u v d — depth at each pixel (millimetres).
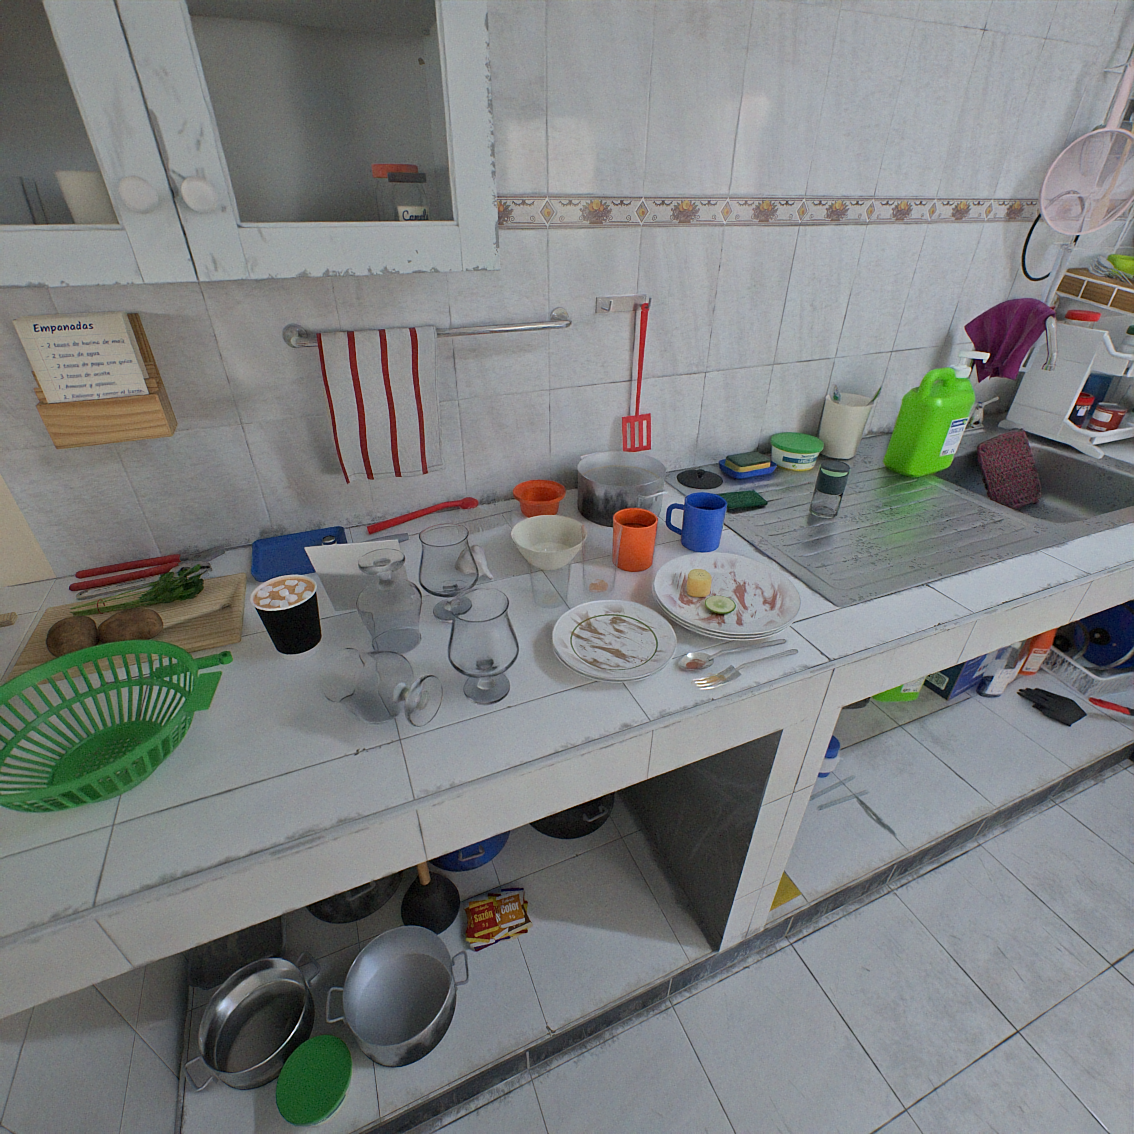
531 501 1243
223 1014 1186
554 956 1301
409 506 1280
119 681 780
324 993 1238
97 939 596
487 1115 1151
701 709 812
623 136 1084
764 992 1331
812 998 1322
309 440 1132
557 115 1027
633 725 788
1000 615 1029
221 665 882
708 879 1283
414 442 1122
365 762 734
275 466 1132
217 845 640
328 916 1335
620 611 967
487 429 1263
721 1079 1200
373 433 1091
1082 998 1325
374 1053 1103
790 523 1273
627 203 1146
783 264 1345
